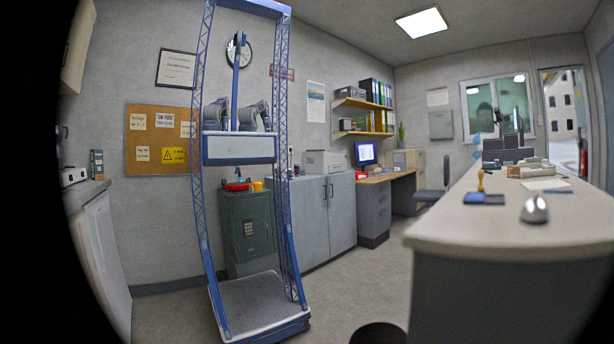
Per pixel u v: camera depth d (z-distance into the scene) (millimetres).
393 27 2720
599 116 1595
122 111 942
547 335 182
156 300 856
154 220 1087
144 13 1034
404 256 2029
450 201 650
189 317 868
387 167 3758
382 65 3958
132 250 866
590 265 160
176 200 1272
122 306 467
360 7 2269
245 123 1349
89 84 671
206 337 762
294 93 2340
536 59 2419
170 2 1222
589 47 1626
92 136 705
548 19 1850
